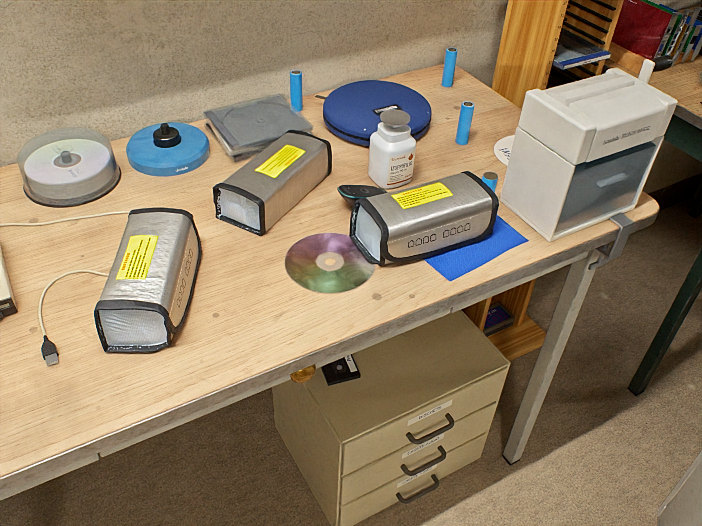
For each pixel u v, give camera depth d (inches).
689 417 62.51
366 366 48.62
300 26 43.71
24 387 27.15
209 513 53.73
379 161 37.55
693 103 48.08
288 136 38.06
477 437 55.06
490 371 48.68
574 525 54.05
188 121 43.87
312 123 43.93
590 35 49.08
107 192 37.21
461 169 40.43
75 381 27.48
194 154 39.07
